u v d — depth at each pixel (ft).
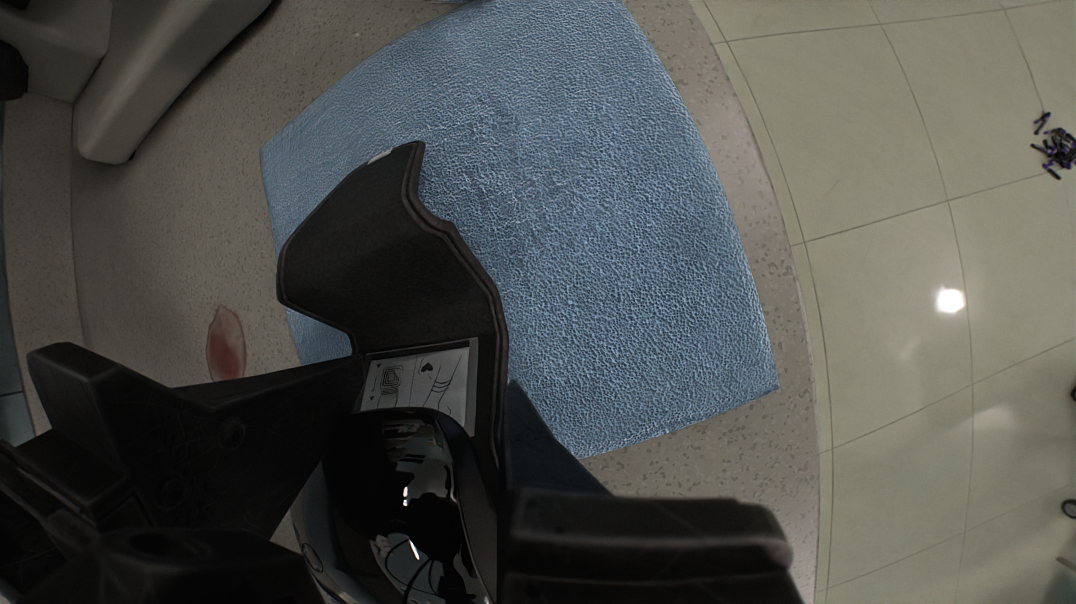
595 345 0.455
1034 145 2.016
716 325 0.423
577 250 0.452
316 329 0.537
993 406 2.359
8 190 0.626
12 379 0.609
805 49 2.635
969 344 2.428
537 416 0.273
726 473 0.434
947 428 2.521
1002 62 2.043
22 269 0.658
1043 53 1.884
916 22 2.265
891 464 2.700
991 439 2.369
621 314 0.446
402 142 0.489
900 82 2.412
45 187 0.738
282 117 0.540
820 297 2.832
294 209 0.534
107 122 0.513
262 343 0.575
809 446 0.407
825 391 2.862
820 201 2.769
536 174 0.455
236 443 0.197
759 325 0.411
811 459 0.407
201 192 0.601
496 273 0.474
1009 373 2.295
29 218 0.687
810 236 2.819
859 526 2.793
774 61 2.729
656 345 0.439
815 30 2.583
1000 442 2.337
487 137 0.464
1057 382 2.119
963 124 2.266
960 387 2.471
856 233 2.704
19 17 0.327
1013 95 2.052
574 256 0.453
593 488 0.182
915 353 2.606
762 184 0.403
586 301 0.454
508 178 0.463
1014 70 2.013
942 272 2.481
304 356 0.547
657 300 0.436
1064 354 2.085
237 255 0.578
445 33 0.464
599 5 0.418
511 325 0.474
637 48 0.415
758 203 0.406
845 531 2.833
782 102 2.761
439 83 0.472
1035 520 2.197
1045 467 2.169
